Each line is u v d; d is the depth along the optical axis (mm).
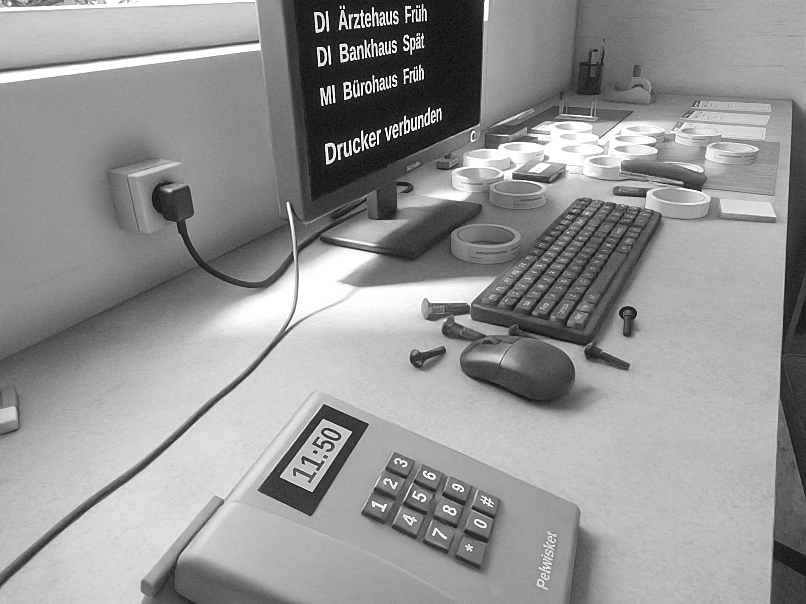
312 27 671
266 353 643
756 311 708
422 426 534
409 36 848
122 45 788
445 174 1253
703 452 497
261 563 292
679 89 2102
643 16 2067
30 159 633
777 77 1959
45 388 596
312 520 360
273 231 974
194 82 792
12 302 646
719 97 2025
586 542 419
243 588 283
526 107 1897
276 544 302
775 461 487
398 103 858
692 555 408
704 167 1259
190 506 456
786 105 1872
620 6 2087
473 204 1031
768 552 409
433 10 891
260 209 948
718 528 428
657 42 2078
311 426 421
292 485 376
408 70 864
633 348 641
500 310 683
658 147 1420
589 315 674
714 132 1456
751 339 653
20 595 391
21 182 629
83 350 659
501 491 416
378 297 759
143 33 811
